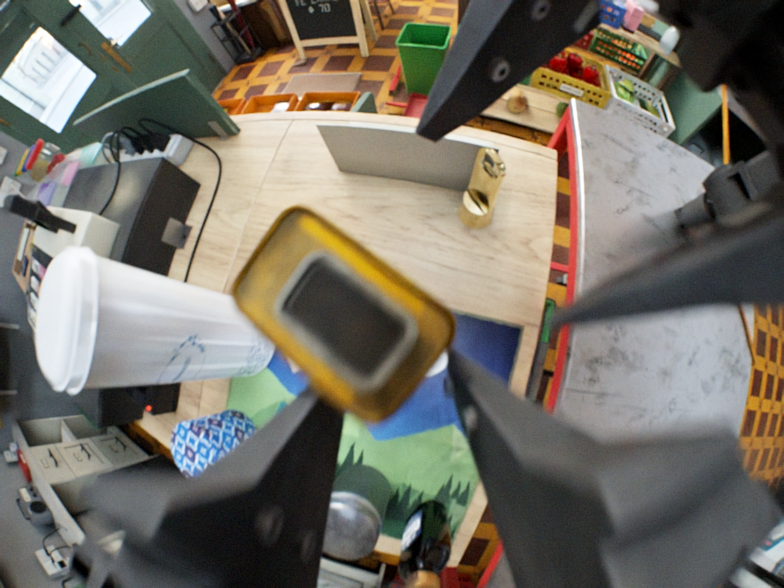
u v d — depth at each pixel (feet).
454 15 5.259
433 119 0.217
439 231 1.179
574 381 0.871
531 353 1.061
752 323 0.725
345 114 1.344
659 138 0.941
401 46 3.655
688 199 0.880
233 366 0.953
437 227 1.183
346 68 5.250
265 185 1.331
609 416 0.828
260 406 1.164
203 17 4.049
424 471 1.041
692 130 2.241
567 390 0.870
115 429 4.312
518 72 0.203
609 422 0.824
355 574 3.353
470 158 0.942
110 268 0.484
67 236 0.871
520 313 1.089
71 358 0.349
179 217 1.318
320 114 1.367
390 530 1.012
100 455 3.215
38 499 1.450
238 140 1.419
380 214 1.223
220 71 5.620
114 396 1.038
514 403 0.193
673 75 2.231
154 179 1.074
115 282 0.479
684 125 2.403
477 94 0.208
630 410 0.816
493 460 0.191
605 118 0.993
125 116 1.176
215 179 1.394
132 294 0.522
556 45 0.184
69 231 0.821
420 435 1.065
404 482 1.043
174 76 0.897
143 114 1.178
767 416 2.618
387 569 3.650
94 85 2.601
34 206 0.518
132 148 1.386
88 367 0.385
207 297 0.846
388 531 1.012
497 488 0.187
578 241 0.974
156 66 3.782
